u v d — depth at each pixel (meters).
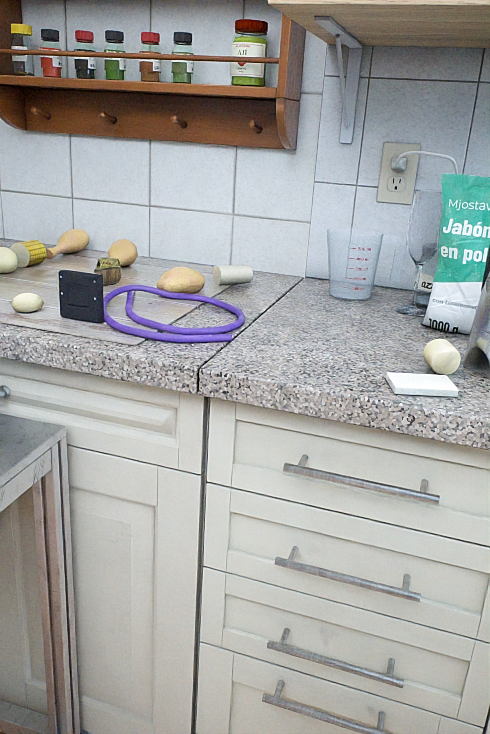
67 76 1.416
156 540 1.006
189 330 0.954
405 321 1.103
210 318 1.051
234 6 1.258
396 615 0.909
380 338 1.003
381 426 0.781
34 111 1.385
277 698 0.982
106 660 1.133
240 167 1.357
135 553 1.032
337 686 0.985
